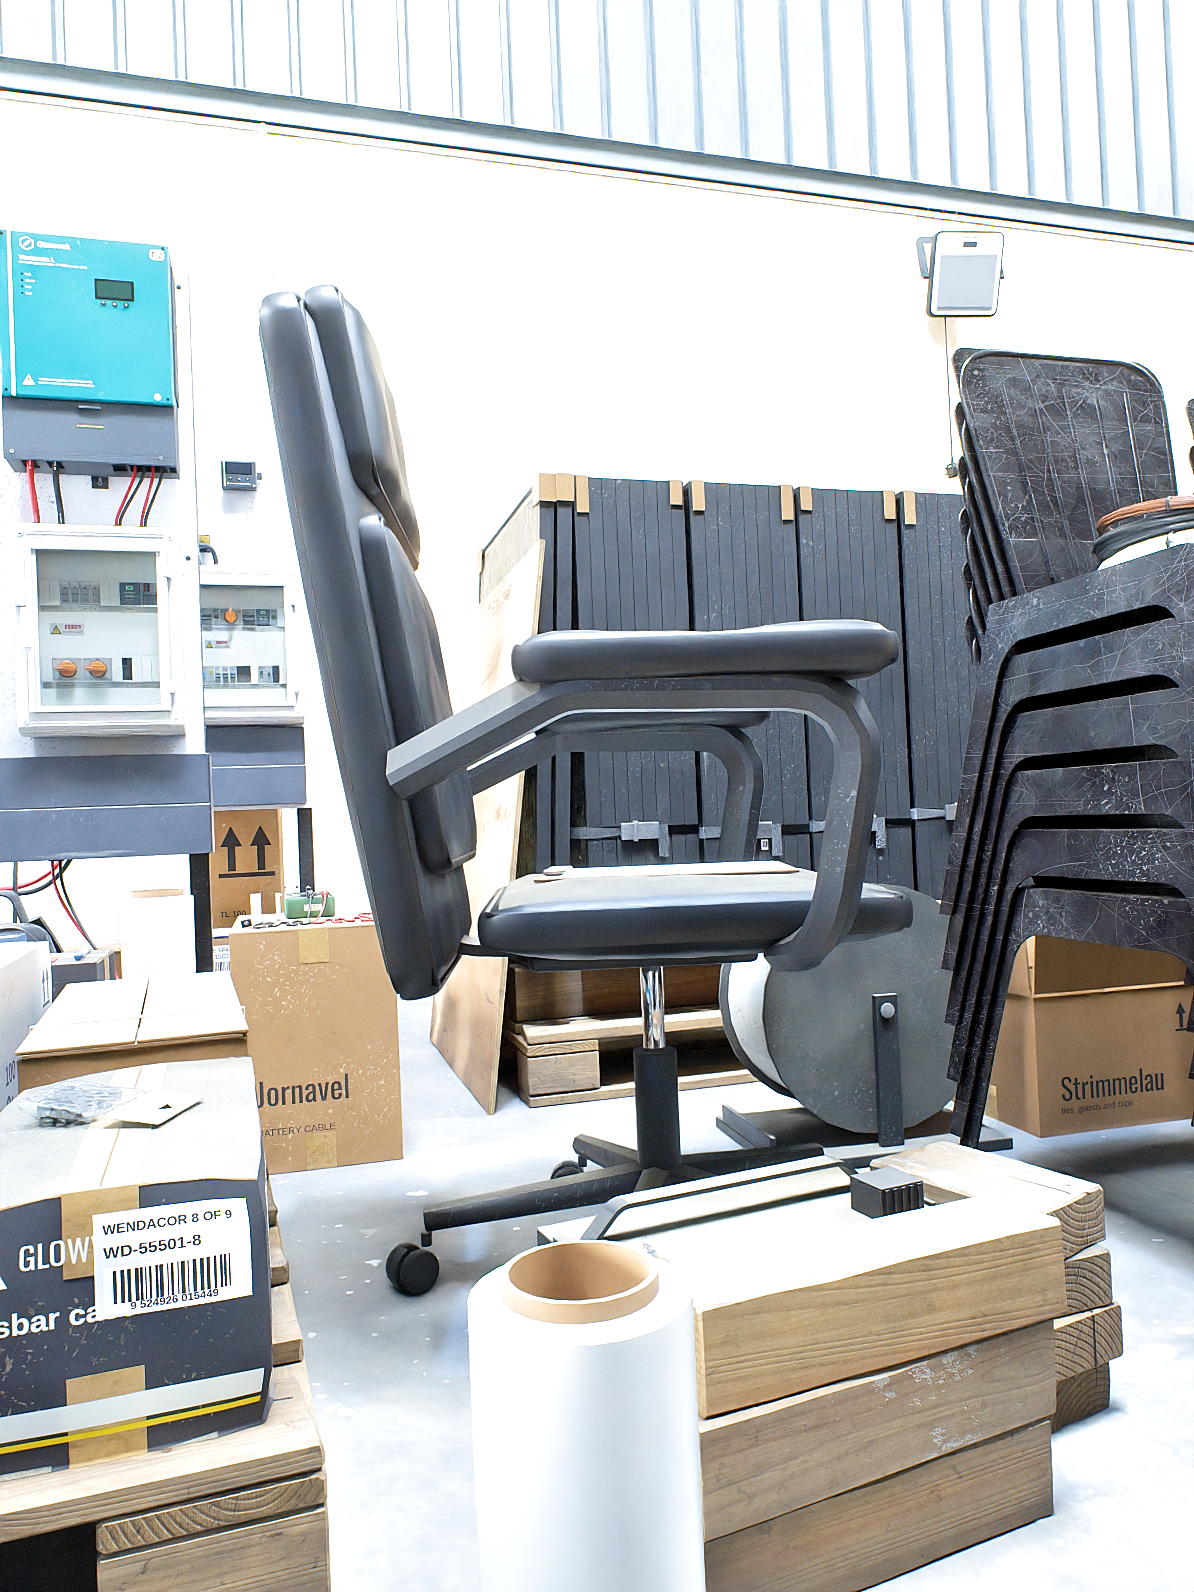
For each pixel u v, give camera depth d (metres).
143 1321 0.750
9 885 3.033
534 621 2.172
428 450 3.970
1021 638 1.491
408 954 1.116
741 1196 1.034
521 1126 2.033
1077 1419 0.994
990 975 1.554
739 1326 0.756
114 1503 0.713
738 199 4.341
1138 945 1.305
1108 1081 1.865
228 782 2.872
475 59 4.066
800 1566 0.770
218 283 3.785
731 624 2.337
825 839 1.065
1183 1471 0.916
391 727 1.141
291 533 3.030
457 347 4.011
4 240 2.132
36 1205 0.735
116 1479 0.719
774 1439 0.759
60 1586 0.832
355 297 3.914
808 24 4.456
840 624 1.056
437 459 3.978
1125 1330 1.162
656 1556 0.537
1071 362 1.701
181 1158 0.802
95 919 3.074
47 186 3.644
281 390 1.124
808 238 4.422
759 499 2.364
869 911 1.134
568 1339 0.535
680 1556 0.548
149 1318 0.751
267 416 3.022
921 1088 1.795
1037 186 4.741
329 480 1.125
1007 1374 0.851
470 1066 2.327
